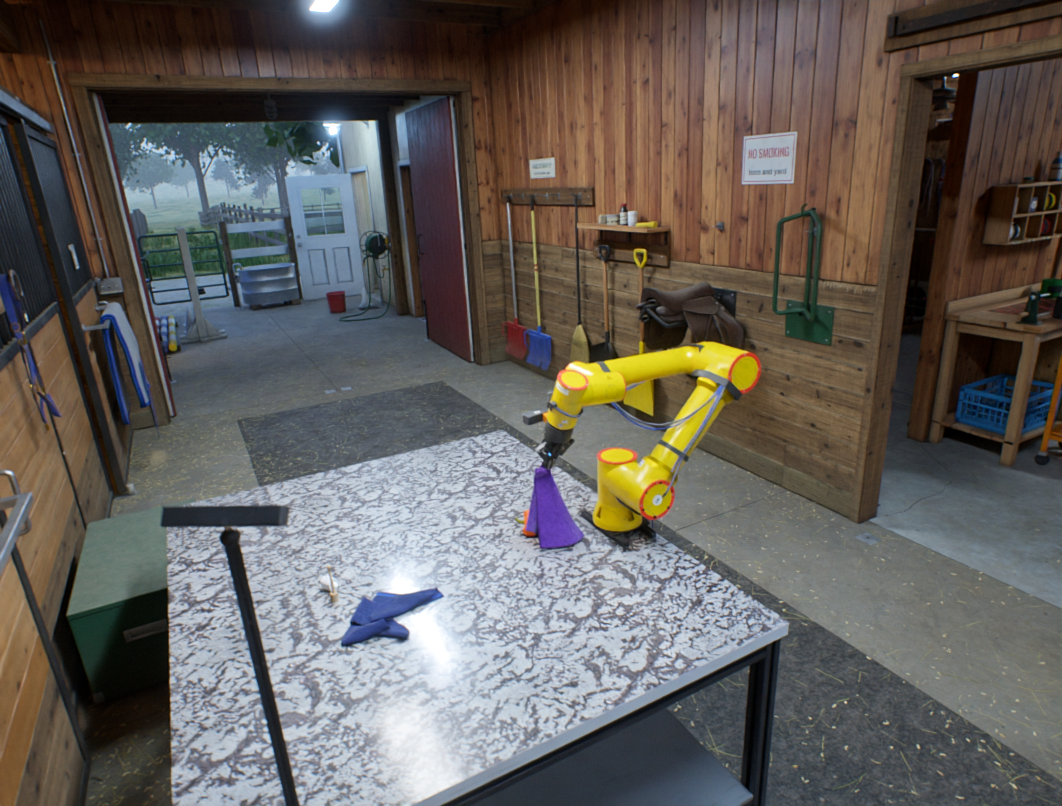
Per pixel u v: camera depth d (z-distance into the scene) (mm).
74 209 4660
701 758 1821
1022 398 3823
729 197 3767
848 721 2208
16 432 2468
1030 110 3975
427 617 1638
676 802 1696
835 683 2374
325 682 1435
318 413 5564
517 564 1847
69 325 4975
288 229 11197
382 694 1394
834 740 2137
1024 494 3634
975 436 4430
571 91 4931
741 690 2367
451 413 5399
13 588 1814
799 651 2542
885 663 2456
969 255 4072
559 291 5690
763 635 1513
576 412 1688
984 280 4227
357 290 11566
